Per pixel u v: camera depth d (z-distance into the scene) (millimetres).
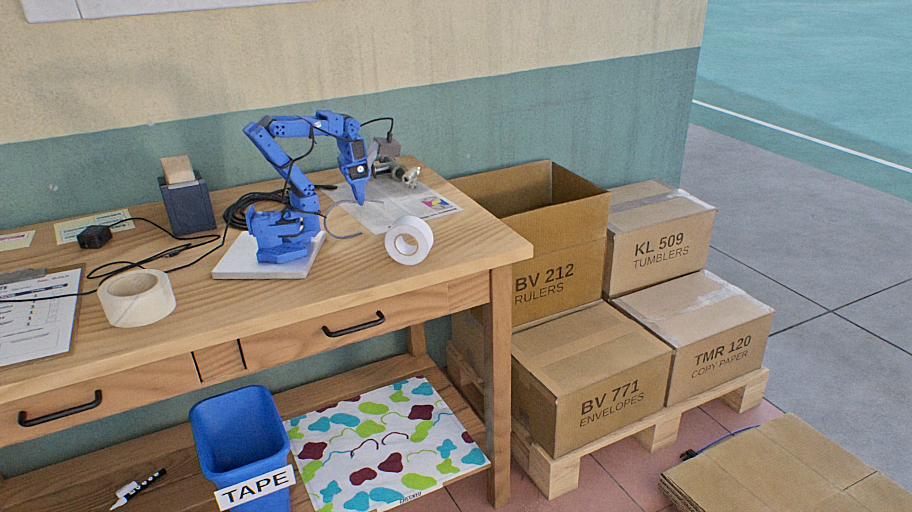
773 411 1937
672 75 2031
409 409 1721
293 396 1773
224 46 1397
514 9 1677
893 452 1790
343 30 1499
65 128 1327
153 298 1034
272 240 1177
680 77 2051
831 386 2032
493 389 1428
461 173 1829
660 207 1903
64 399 978
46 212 1381
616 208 1898
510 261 1239
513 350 1653
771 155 3808
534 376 1568
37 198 1361
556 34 1769
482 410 1929
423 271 1164
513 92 1788
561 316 1808
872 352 2178
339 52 1518
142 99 1369
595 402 1583
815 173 3558
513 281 1662
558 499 1665
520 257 1246
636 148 2100
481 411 1925
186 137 1444
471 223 1332
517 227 1581
